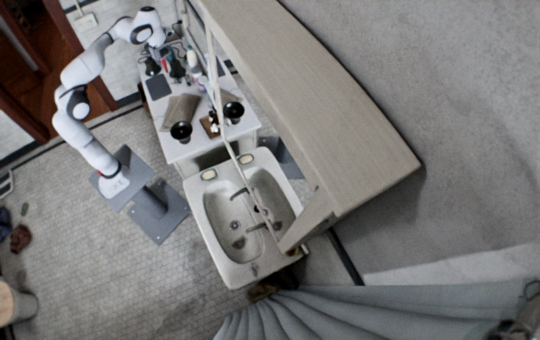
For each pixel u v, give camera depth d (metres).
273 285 1.833
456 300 0.306
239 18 0.481
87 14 1.526
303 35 0.467
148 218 2.060
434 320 0.258
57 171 2.182
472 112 0.258
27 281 1.683
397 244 0.520
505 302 0.215
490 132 0.243
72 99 0.784
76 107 0.798
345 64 0.451
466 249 0.335
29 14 3.398
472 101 0.252
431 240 0.412
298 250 1.231
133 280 1.836
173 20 2.016
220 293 1.860
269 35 0.459
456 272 0.369
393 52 0.336
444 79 0.278
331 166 0.343
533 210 0.212
